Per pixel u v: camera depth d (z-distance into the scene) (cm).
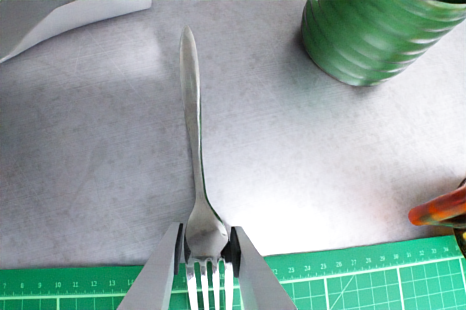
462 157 22.0
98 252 17.3
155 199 18.5
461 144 22.3
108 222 17.8
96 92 19.8
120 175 18.6
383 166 20.9
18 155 18.1
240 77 21.3
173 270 14.0
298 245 18.8
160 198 18.5
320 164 20.3
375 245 19.0
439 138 22.1
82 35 20.7
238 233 16.1
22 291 15.9
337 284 18.1
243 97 20.9
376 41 17.2
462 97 23.5
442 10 14.1
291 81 21.7
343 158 20.6
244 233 16.2
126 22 21.4
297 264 18.1
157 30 21.5
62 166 18.3
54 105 19.2
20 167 17.9
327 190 19.9
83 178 18.3
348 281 18.2
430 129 22.2
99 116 19.4
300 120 21.0
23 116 18.8
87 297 16.3
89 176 18.3
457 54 24.7
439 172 21.4
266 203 19.2
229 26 22.3
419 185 20.9
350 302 17.9
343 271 18.3
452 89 23.5
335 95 21.8
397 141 21.5
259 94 21.1
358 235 19.4
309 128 20.9
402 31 15.9
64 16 17.3
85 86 19.8
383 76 20.3
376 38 17.0
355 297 18.0
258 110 20.8
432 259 19.2
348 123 21.4
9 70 19.4
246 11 22.9
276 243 18.7
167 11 22.0
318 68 22.3
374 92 22.4
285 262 18.1
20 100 19.0
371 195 20.2
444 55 24.4
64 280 16.3
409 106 22.5
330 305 17.7
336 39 18.9
